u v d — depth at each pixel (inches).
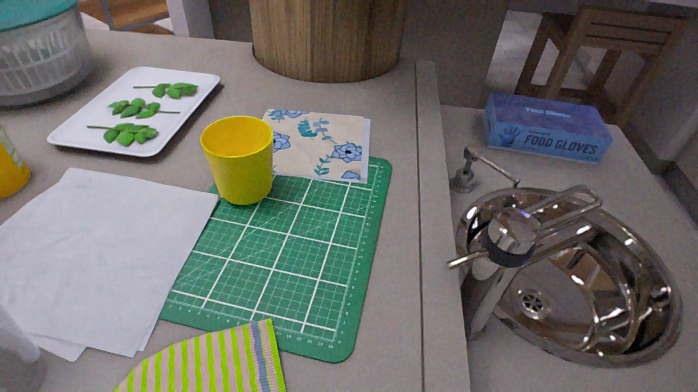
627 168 28.82
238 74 28.23
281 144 21.90
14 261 15.31
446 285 15.83
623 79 91.92
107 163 20.29
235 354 13.10
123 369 12.70
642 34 63.07
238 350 13.18
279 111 24.65
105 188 18.56
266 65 29.36
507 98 30.72
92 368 12.65
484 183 26.67
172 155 21.04
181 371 12.60
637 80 69.51
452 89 84.76
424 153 22.33
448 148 29.46
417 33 77.43
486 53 78.36
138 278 15.01
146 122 22.81
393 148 22.49
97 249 16.01
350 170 20.54
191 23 72.39
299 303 14.75
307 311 14.52
